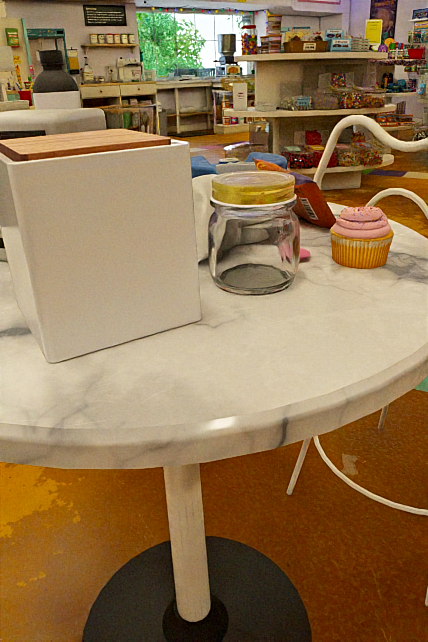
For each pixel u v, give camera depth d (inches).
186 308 14.68
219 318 15.29
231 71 326.95
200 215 20.90
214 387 11.94
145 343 14.02
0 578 38.75
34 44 266.81
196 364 12.91
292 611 34.98
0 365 13.17
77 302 12.83
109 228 12.54
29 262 11.89
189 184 13.25
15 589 37.86
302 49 144.27
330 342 13.72
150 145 12.67
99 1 274.69
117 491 46.94
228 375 12.39
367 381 12.05
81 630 34.84
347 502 44.78
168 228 13.40
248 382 12.08
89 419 10.97
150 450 10.68
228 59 325.91
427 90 193.79
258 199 15.22
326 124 160.83
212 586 36.02
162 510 44.70
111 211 12.40
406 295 16.37
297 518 43.37
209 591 32.21
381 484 46.57
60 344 13.01
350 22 374.07
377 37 251.34
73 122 18.17
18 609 36.35
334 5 361.94
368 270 18.51
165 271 13.85
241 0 303.24
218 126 326.60
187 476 26.14
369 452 50.58
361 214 17.94
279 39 144.03
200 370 12.65
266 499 45.48
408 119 262.36
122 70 294.08
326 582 37.68
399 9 336.34
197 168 59.06
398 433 53.05
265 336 14.15
